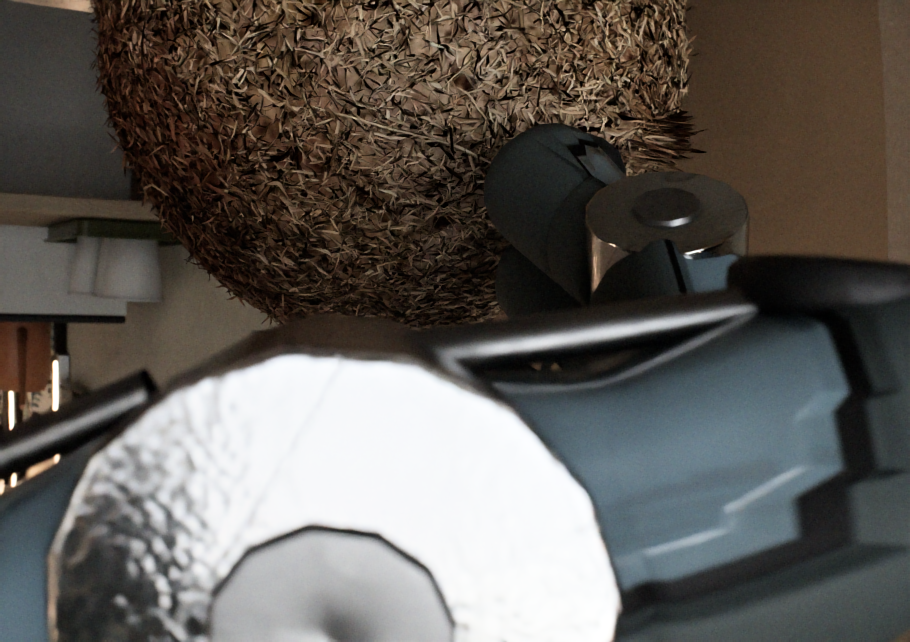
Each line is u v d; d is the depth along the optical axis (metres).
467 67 0.115
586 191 0.089
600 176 0.094
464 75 0.116
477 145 0.120
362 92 0.114
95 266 1.100
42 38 1.198
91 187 1.245
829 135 0.192
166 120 0.123
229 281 0.147
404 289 0.138
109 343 1.601
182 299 1.255
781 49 0.202
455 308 0.147
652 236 0.078
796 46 0.199
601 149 0.101
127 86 0.130
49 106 1.205
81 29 1.237
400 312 0.144
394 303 0.140
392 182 0.120
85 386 1.766
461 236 0.129
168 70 0.120
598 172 0.095
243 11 0.113
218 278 0.150
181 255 1.267
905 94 0.195
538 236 0.092
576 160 0.094
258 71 0.114
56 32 1.212
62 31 1.218
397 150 0.118
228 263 0.139
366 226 0.125
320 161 0.118
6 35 1.163
